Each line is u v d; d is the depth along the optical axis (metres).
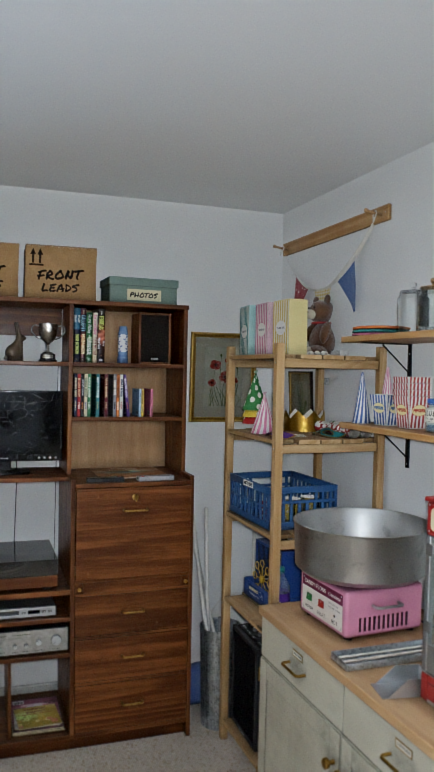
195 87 2.018
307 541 2.206
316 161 2.712
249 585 2.952
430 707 1.710
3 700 3.127
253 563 3.406
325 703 2.013
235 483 2.916
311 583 2.328
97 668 2.879
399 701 1.742
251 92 2.046
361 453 2.874
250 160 2.720
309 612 2.338
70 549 2.836
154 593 2.958
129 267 3.362
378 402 2.413
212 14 1.591
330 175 2.901
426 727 1.609
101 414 3.098
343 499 3.008
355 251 2.843
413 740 1.585
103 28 1.665
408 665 1.854
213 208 3.504
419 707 1.710
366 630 2.154
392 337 2.240
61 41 1.735
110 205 3.323
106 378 3.029
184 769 2.757
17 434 2.955
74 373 3.050
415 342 2.426
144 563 2.921
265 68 1.878
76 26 1.656
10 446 2.946
